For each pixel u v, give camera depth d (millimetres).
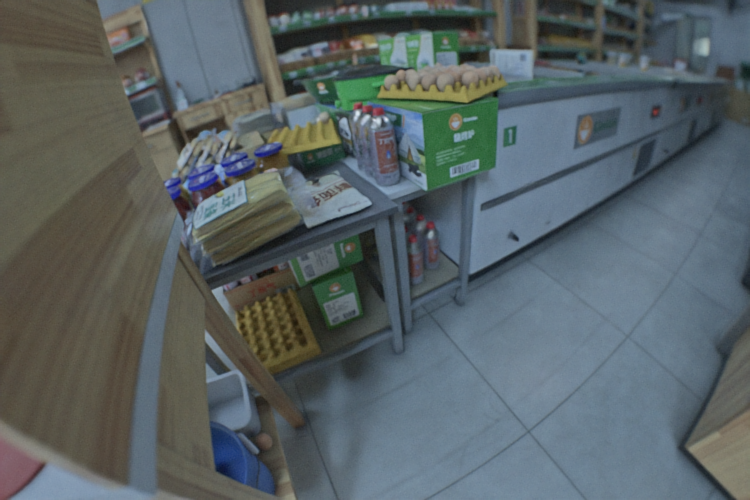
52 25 151
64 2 166
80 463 94
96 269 188
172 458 193
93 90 234
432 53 992
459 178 737
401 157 769
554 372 854
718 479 315
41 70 141
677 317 843
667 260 1093
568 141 1048
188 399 285
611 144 1227
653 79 1145
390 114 728
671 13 3473
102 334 168
